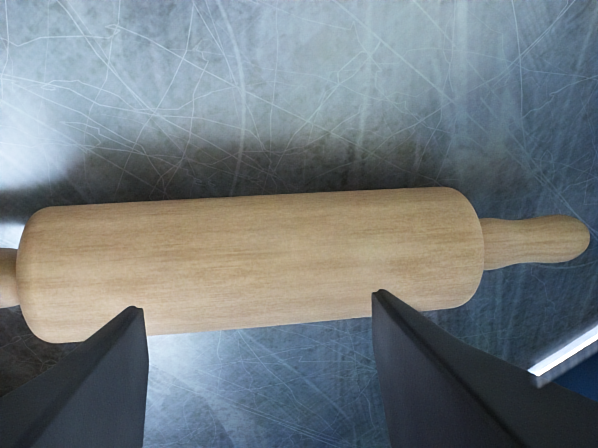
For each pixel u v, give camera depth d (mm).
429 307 162
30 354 197
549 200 198
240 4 137
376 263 148
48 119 146
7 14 128
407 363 76
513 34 156
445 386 61
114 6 132
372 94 159
